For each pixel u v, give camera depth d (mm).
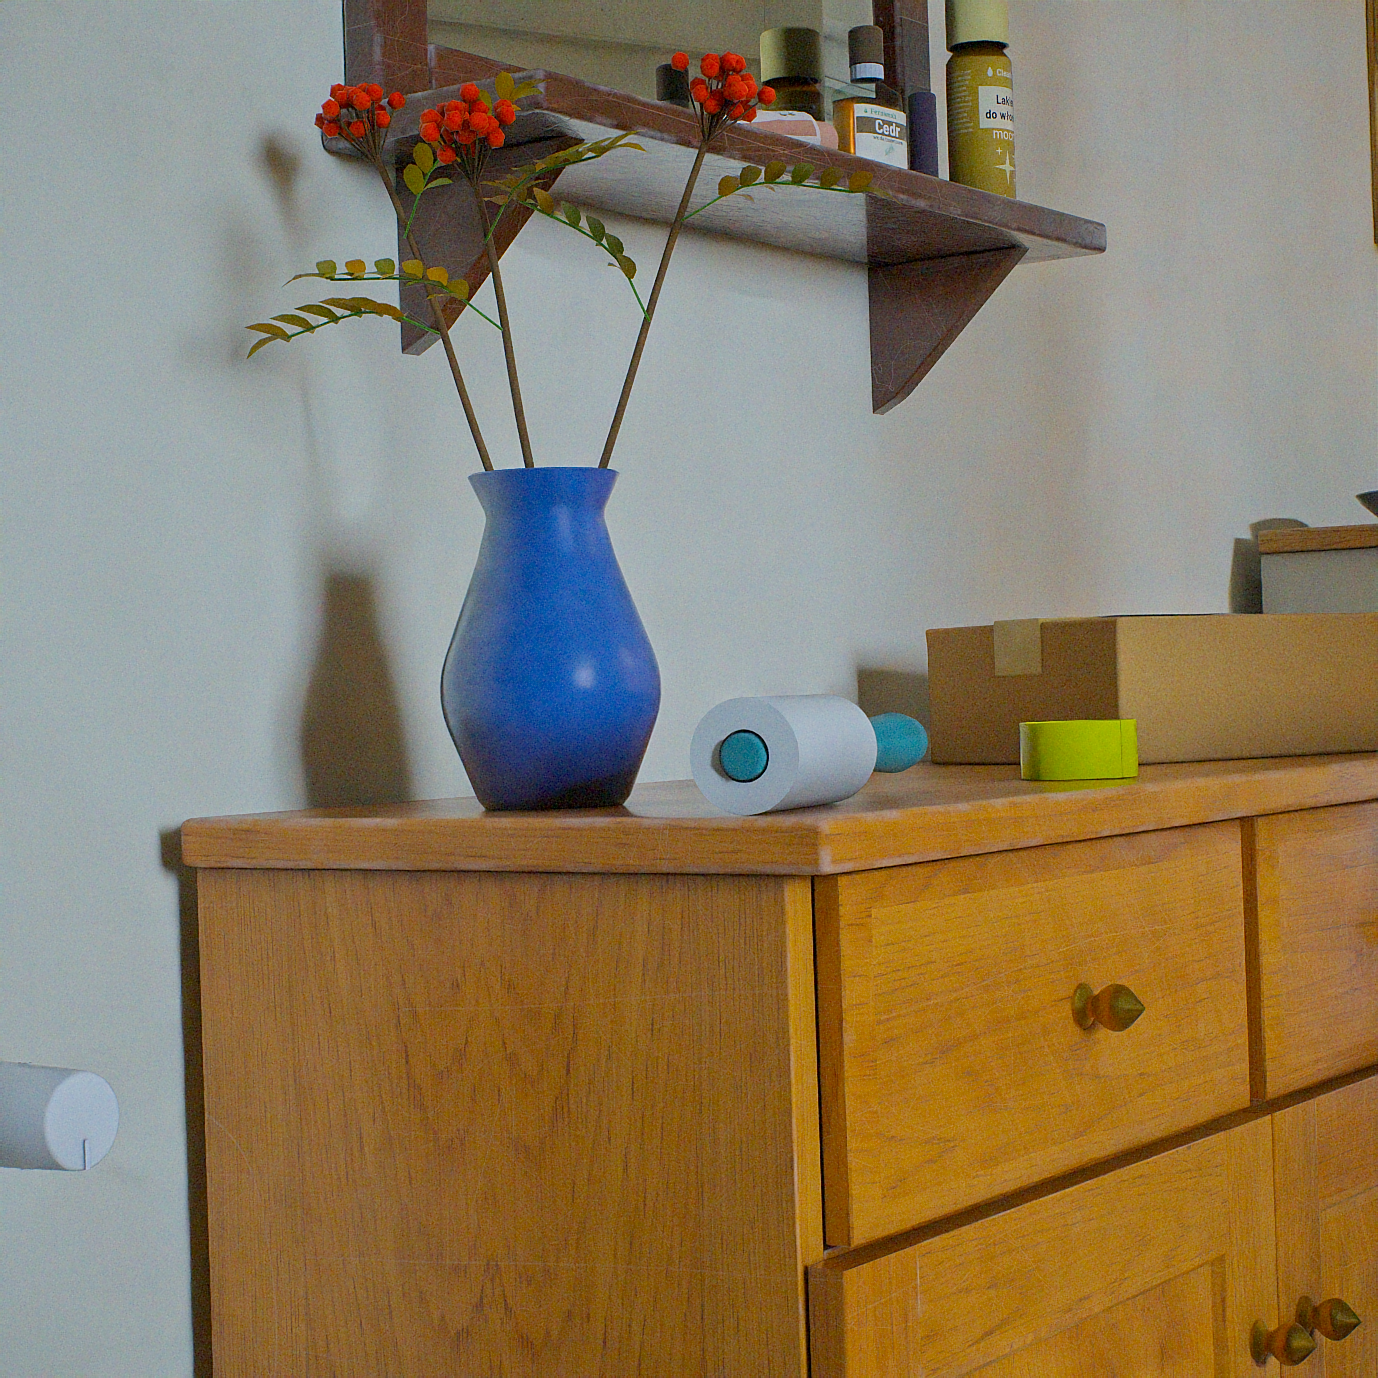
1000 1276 1227
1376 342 2715
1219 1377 1430
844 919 1142
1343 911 1585
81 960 1291
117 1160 1306
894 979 1164
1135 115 2273
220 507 1377
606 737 1271
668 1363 1168
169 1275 1332
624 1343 1181
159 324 1346
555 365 1609
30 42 1283
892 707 1917
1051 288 2138
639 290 1682
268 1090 1301
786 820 1117
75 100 1305
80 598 1298
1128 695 1642
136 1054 1318
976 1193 1224
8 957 1255
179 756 1348
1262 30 2502
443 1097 1238
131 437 1328
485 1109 1224
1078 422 2169
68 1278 1279
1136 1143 1362
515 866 1198
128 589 1324
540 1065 1206
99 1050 1299
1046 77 2142
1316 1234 1529
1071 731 1424
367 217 1476
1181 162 2346
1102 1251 1311
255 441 1399
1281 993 1507
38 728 1274
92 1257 1291
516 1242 1215
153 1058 1327
